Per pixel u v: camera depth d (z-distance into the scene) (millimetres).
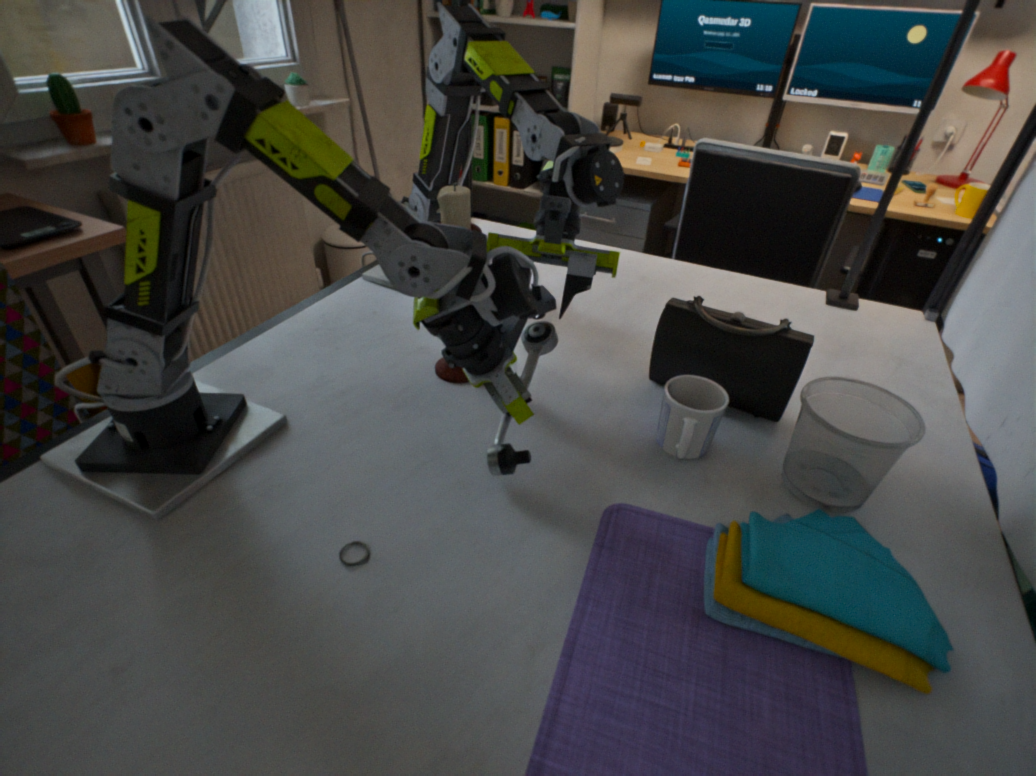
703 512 662
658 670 502
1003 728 479
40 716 452
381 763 435
